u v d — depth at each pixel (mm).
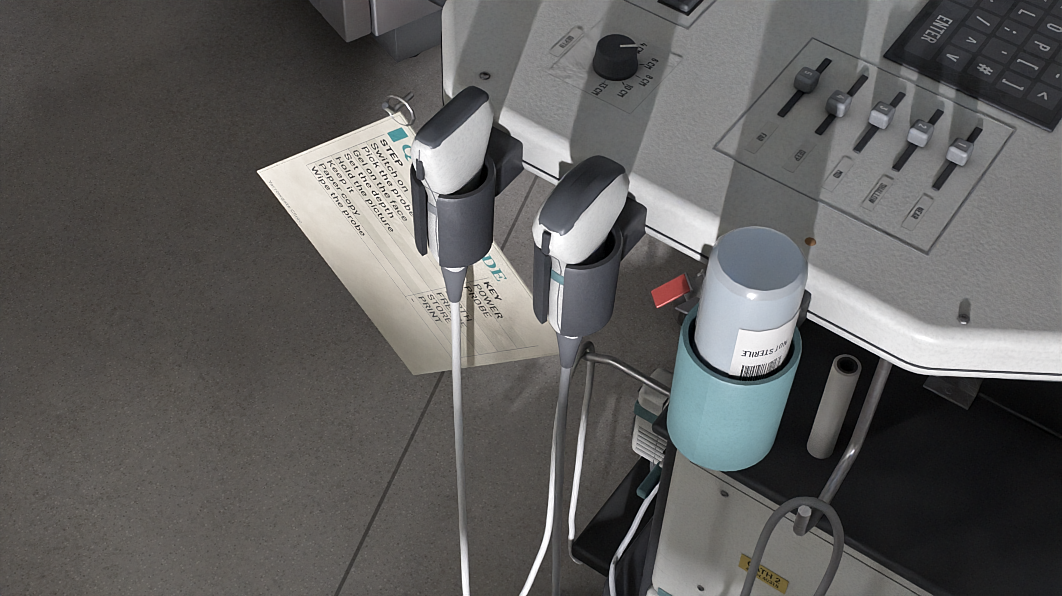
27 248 2051
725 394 793
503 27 946
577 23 951
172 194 2124
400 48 2278
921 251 836
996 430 1179
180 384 1913
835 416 1110
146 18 2363
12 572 1735
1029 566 1102
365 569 1752
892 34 954
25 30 2336
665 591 1360
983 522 1124
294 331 1974
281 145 2193
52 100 2238
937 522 1123
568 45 936
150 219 2092
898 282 821
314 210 1075
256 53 2319
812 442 1148
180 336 1963
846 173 873
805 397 1193
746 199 857
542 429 1887
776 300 742
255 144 2193
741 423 812
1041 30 957
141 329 1968
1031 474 1153
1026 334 802
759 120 899
